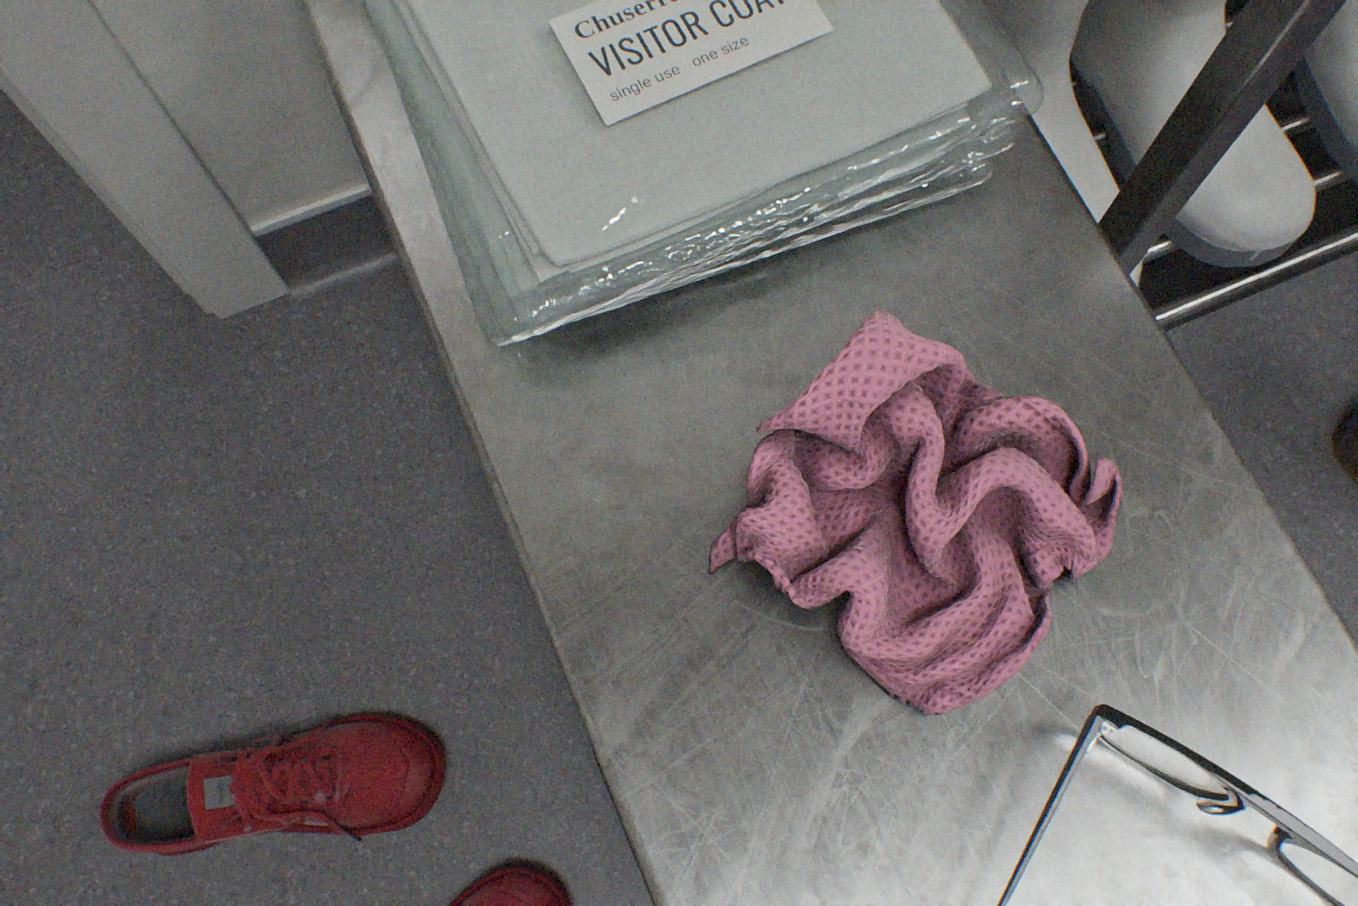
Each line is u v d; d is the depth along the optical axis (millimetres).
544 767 902
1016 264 537
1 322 1025
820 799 462
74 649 933
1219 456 507
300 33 779
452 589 947
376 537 961
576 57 504
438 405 998
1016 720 472
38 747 909
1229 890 451
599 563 493
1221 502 501
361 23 582
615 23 510
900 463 486
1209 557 493
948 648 462
